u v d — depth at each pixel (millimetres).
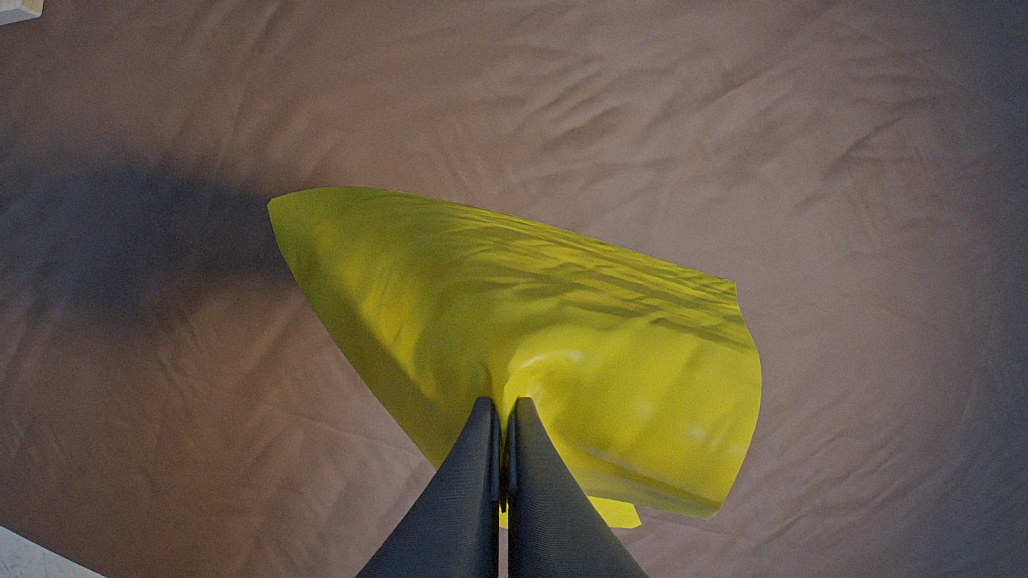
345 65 567
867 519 632
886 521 634
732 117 589
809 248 603
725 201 595
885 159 600
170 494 592
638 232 593
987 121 602
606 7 574
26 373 574
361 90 570
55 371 575
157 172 565
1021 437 637
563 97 580
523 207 586
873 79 592
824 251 604
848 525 631
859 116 595
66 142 557
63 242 565
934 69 594
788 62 587
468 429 130
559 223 589
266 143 569
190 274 576
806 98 590
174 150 565
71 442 583
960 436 631
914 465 630
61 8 540
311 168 574
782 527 627
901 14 588
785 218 599
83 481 587
